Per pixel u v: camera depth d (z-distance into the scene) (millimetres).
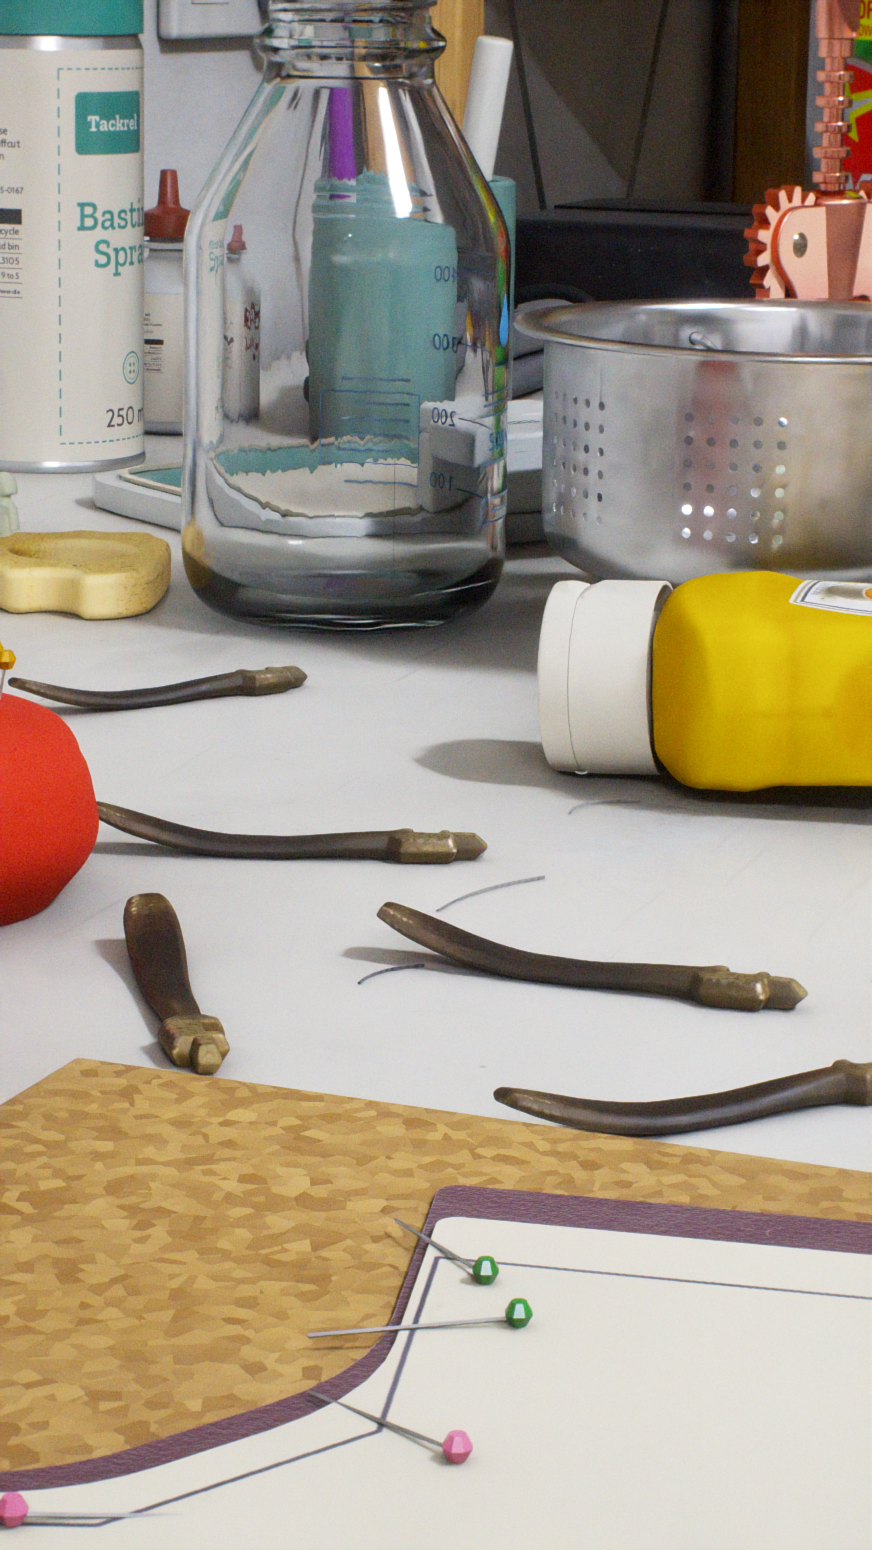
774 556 817
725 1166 472
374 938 621
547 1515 360
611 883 661
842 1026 575
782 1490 367
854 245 973
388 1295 424
